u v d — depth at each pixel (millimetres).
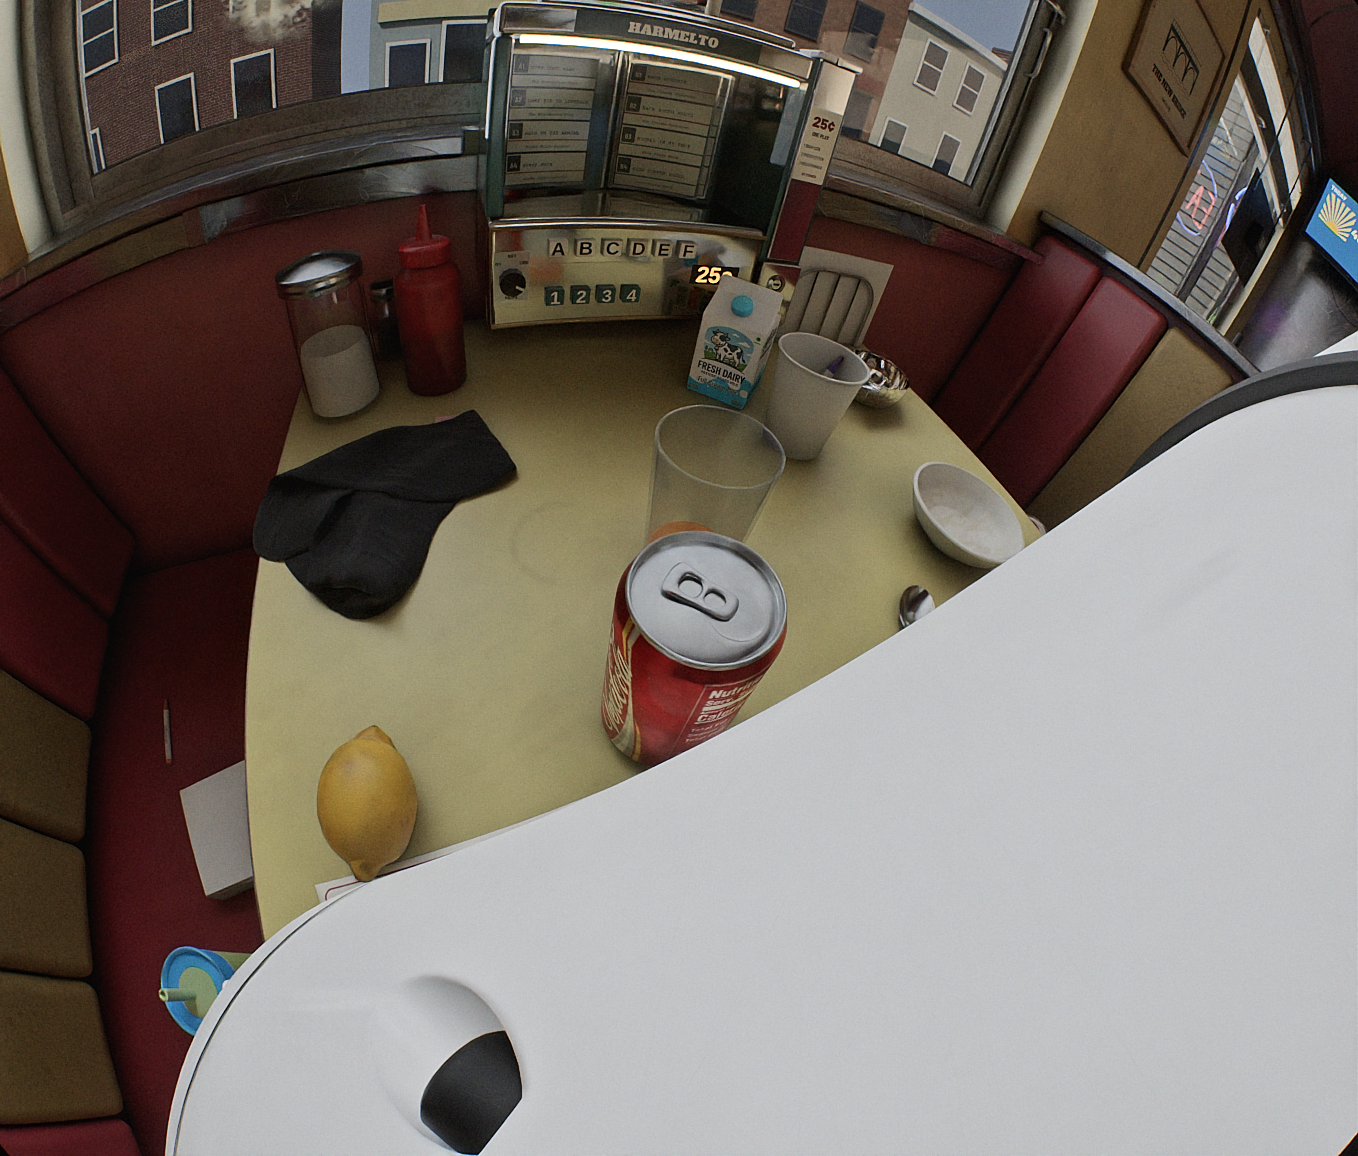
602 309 431
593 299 419
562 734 261
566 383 458
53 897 173
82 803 269
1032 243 691
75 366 292
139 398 376
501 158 292
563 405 436
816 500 415
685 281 436
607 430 423
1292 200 653
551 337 511
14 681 219
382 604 278
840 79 298
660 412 452
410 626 281
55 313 235
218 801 368
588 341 516
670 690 180
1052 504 757
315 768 217
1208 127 448
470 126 357
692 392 483
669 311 457
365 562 280
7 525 240
